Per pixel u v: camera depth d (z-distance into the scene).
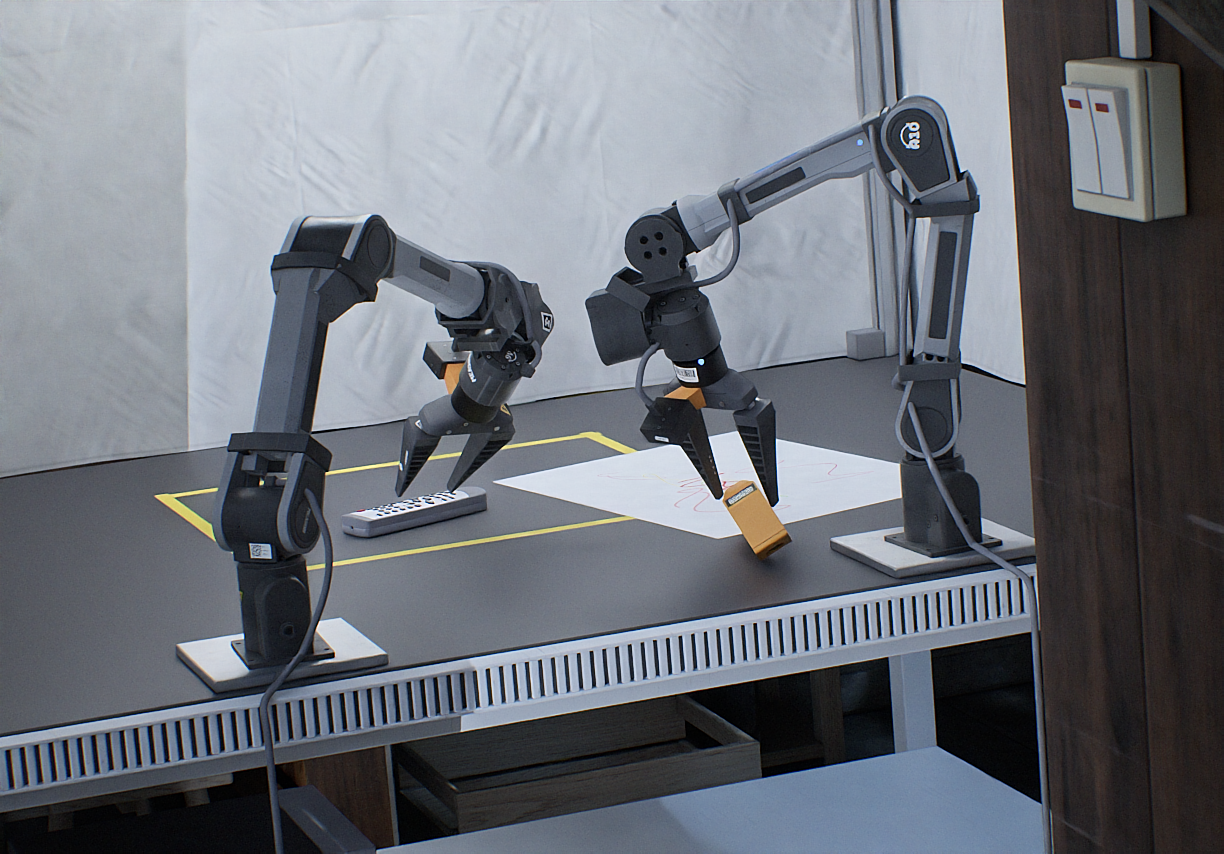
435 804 4.868
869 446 3.878
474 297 3.398
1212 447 1.915
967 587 3.217
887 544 3.338
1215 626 1.941
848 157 3.251
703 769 4.661
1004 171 4.149
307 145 4.197
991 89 4.151
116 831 3.752
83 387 4.148
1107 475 2.048
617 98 4.320
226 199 4.161
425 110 4.242
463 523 3.645
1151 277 1.957
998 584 3.231
